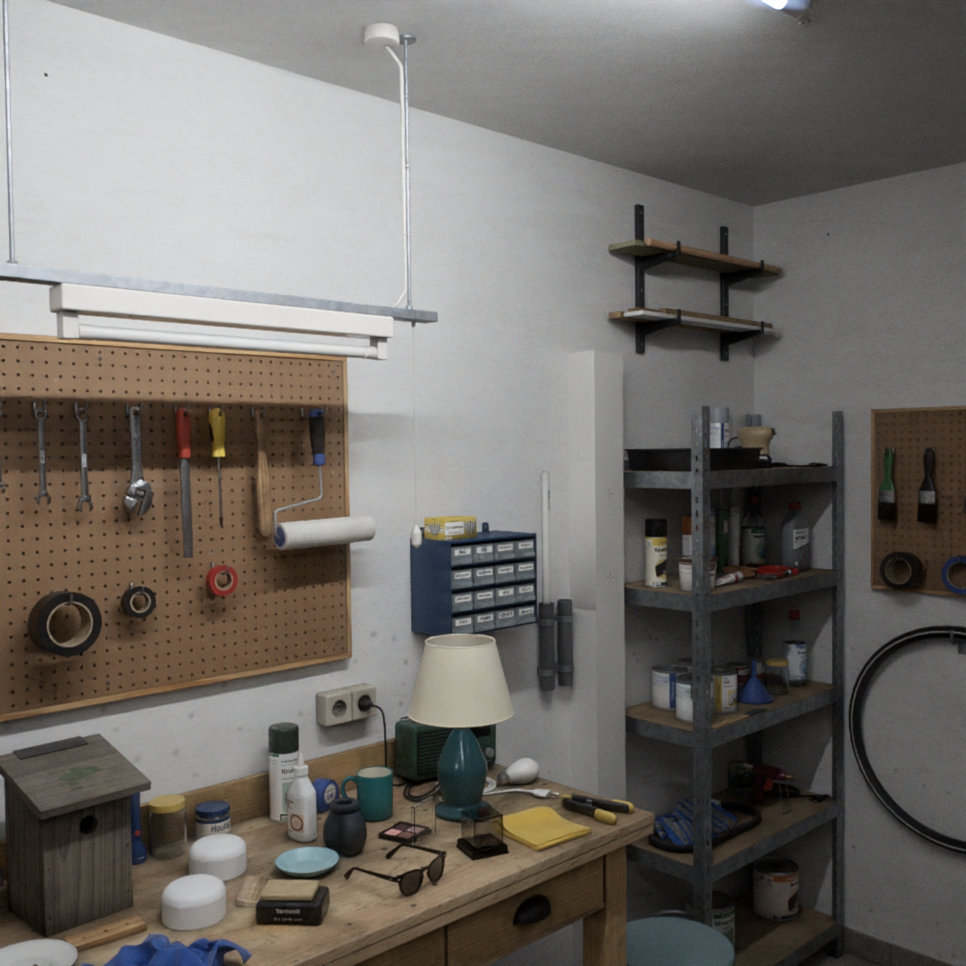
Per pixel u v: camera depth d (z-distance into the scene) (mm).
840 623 3271
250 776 2154
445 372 2545
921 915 3156
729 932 3063
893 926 3223
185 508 1992
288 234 2222
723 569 3121
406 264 2053
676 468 2839
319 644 2269
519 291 2722
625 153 2862
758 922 3298
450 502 2563
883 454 3174
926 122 2620
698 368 3301
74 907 1664
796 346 3407
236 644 2125
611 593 2855
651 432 3133
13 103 1822
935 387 3072
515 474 2723
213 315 1731
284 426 2197
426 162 2491
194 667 2059
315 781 2201
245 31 2004
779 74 2270
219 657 2098
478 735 2438
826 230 3315
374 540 2399
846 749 3321
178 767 2063
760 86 2344
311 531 2128
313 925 1662
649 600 2869
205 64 2079
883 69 2247
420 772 2337
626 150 2834
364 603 2382
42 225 1860
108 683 1934
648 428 3122
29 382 1827
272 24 1973
